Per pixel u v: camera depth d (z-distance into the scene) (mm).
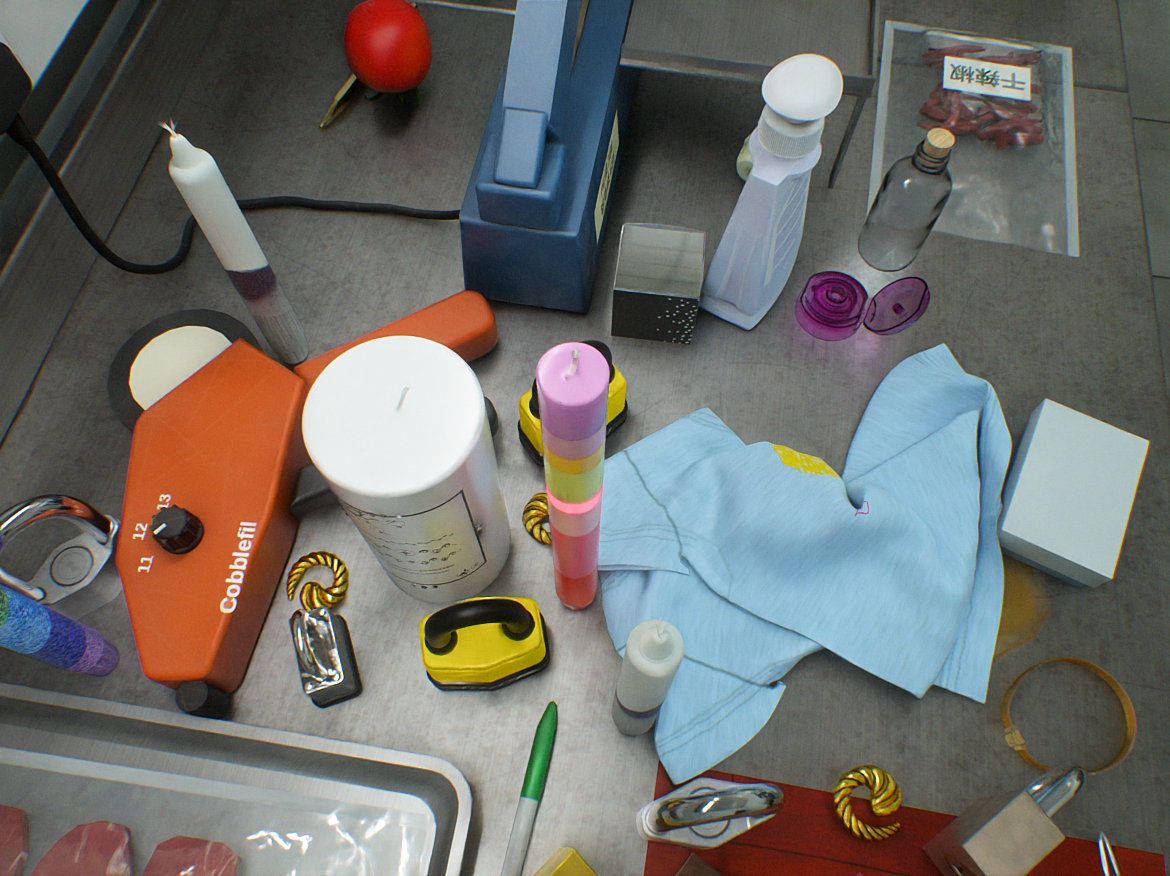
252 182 610
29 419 529
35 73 480
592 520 359
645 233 527
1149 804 439
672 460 508
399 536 383
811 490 464
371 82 602
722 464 490
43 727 450
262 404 482
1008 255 585
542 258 510
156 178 611
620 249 521
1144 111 1812
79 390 538
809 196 607
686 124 635
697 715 453
